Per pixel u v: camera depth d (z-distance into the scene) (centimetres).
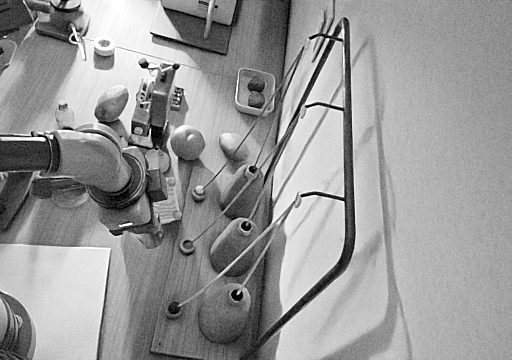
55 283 83.6
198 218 98.1
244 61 132.4
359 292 47.7
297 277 71.8
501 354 26.2
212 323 80.0
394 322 39.3
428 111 41.7
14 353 40.7
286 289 76.8
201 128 114.4
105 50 118.0
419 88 44.5
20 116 103.0
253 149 115.0
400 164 44.8
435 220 36.5
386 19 58.1
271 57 136.4
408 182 42.4
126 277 89.0
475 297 29.7
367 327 44.2
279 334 75.1
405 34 50.9
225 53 130.3
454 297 31.9
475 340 28.8
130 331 83.8
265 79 128.5
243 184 90.7
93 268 86.8
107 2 131.2
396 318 39.2
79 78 113.3
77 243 90.3
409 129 44.6
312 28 105.8
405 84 47.9
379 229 46.2
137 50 123.7
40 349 77.0
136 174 51.2
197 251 93.8
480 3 36.8
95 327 81.2
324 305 57.1
